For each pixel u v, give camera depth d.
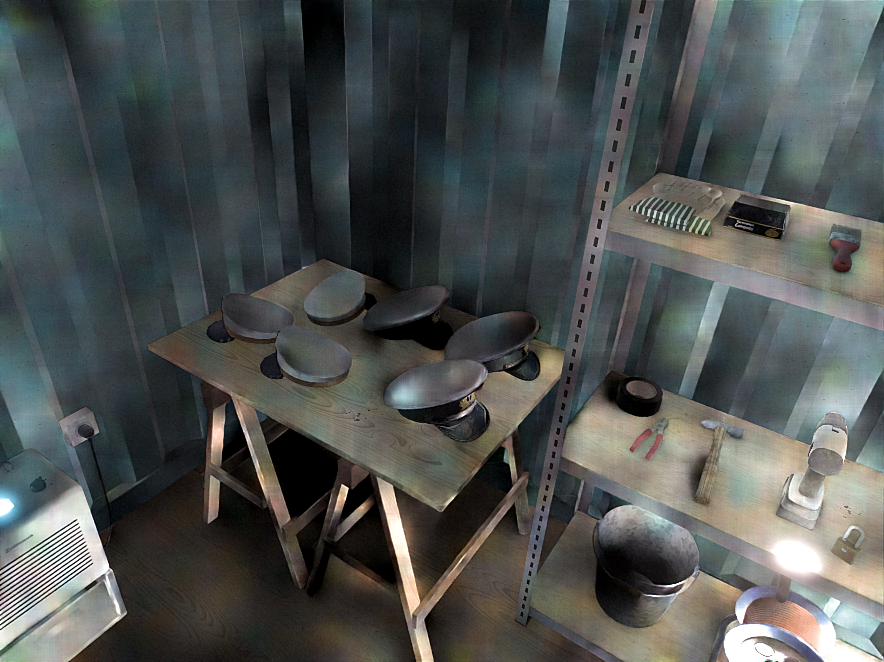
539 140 1.745
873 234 1.291
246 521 2.211
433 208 2.026
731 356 1.721
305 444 2.551
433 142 1.921
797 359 1.591
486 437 1.545
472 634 1.902
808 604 1.639
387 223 2.210
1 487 1.561
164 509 2.236
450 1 1.701
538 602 1.892
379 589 2.013
